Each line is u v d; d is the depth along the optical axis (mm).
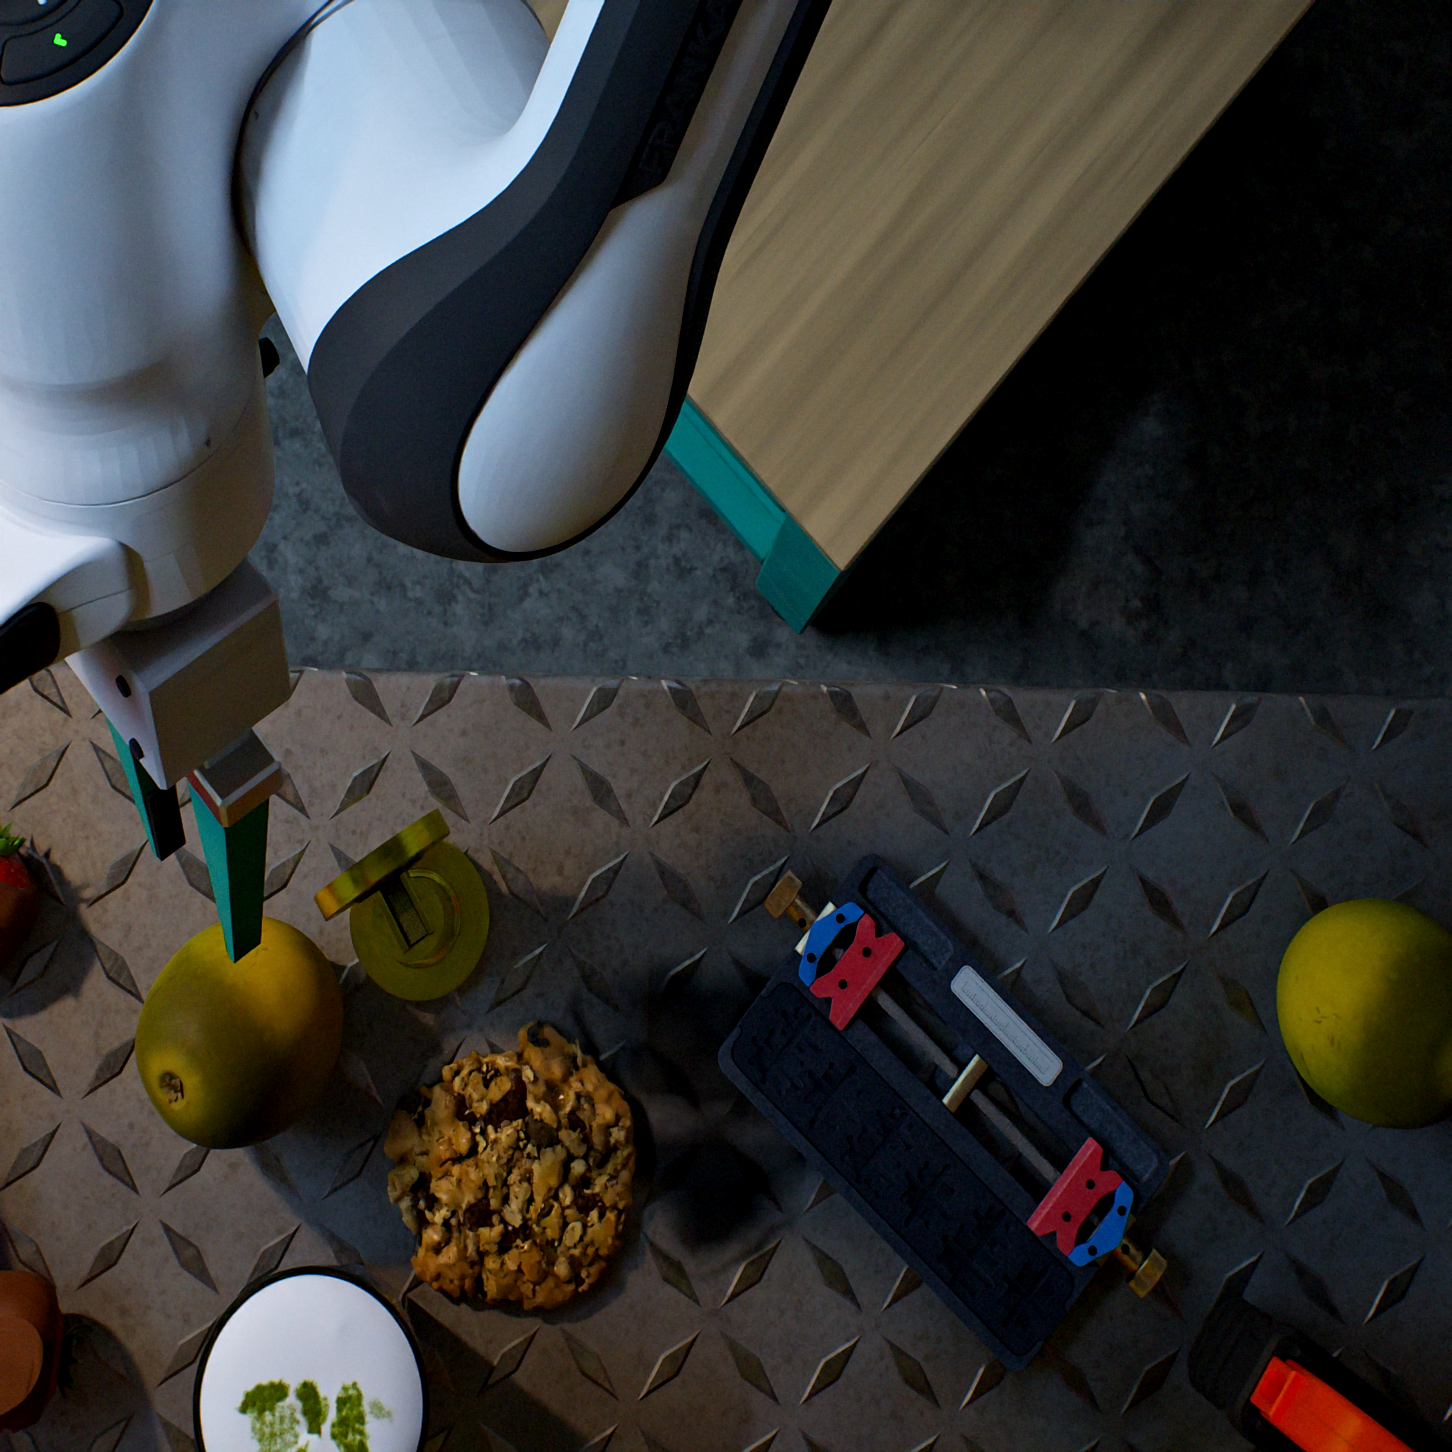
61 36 835
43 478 923
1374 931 1190
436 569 1819
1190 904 1254
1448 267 1826
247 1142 1189
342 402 856
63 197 849
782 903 1238
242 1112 1174
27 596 935
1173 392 1823
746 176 850
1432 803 1256
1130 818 1255
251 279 933
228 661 1004
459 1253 1235
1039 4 1438
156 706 993
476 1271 1236
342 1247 1249
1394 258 1826
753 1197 1249
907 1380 1248
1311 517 1821
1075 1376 1248
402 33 877
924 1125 1237
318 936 1253
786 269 1433
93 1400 1247
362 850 1254
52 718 1255
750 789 1255
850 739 1256
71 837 1254
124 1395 1247
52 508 930
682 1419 1247
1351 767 1256
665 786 1255
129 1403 1247
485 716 1256
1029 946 1253
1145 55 1437
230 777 1030
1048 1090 1237
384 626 1818
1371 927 1192
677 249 850
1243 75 1437
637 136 821
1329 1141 1251
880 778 1255
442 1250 1239
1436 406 1823
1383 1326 1249
